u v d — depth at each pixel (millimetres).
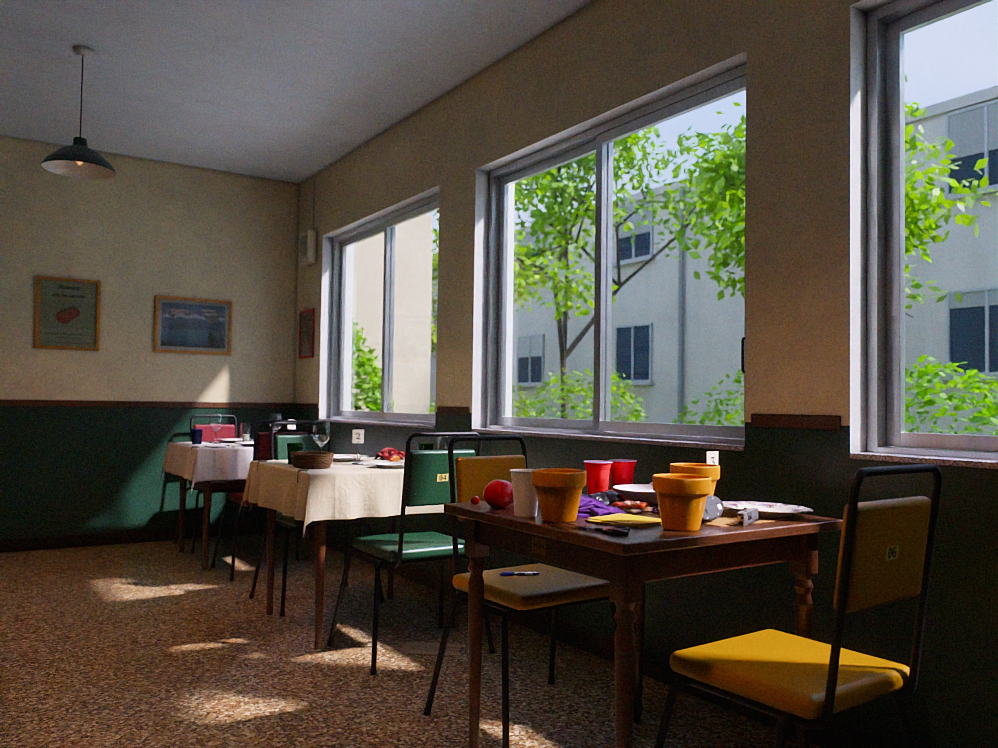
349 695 2940
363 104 4896
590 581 2722
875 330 2534
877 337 2530
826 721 1655
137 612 4036
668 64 3200
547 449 3783
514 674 3193
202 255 6276
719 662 1881
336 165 6043
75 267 5799
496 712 2799
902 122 2543
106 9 3744
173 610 4084
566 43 3752
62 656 3335
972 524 2194
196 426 6080
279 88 4663
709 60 3023
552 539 2117
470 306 4393
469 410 4370
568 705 2873
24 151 5640
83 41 4084
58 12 3780
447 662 3329
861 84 2568
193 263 6238
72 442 5768
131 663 3260
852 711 2469
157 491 6068
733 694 1842
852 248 2527
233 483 5813
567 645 3587
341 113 5054
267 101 4869
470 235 4414
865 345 2554
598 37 3562
